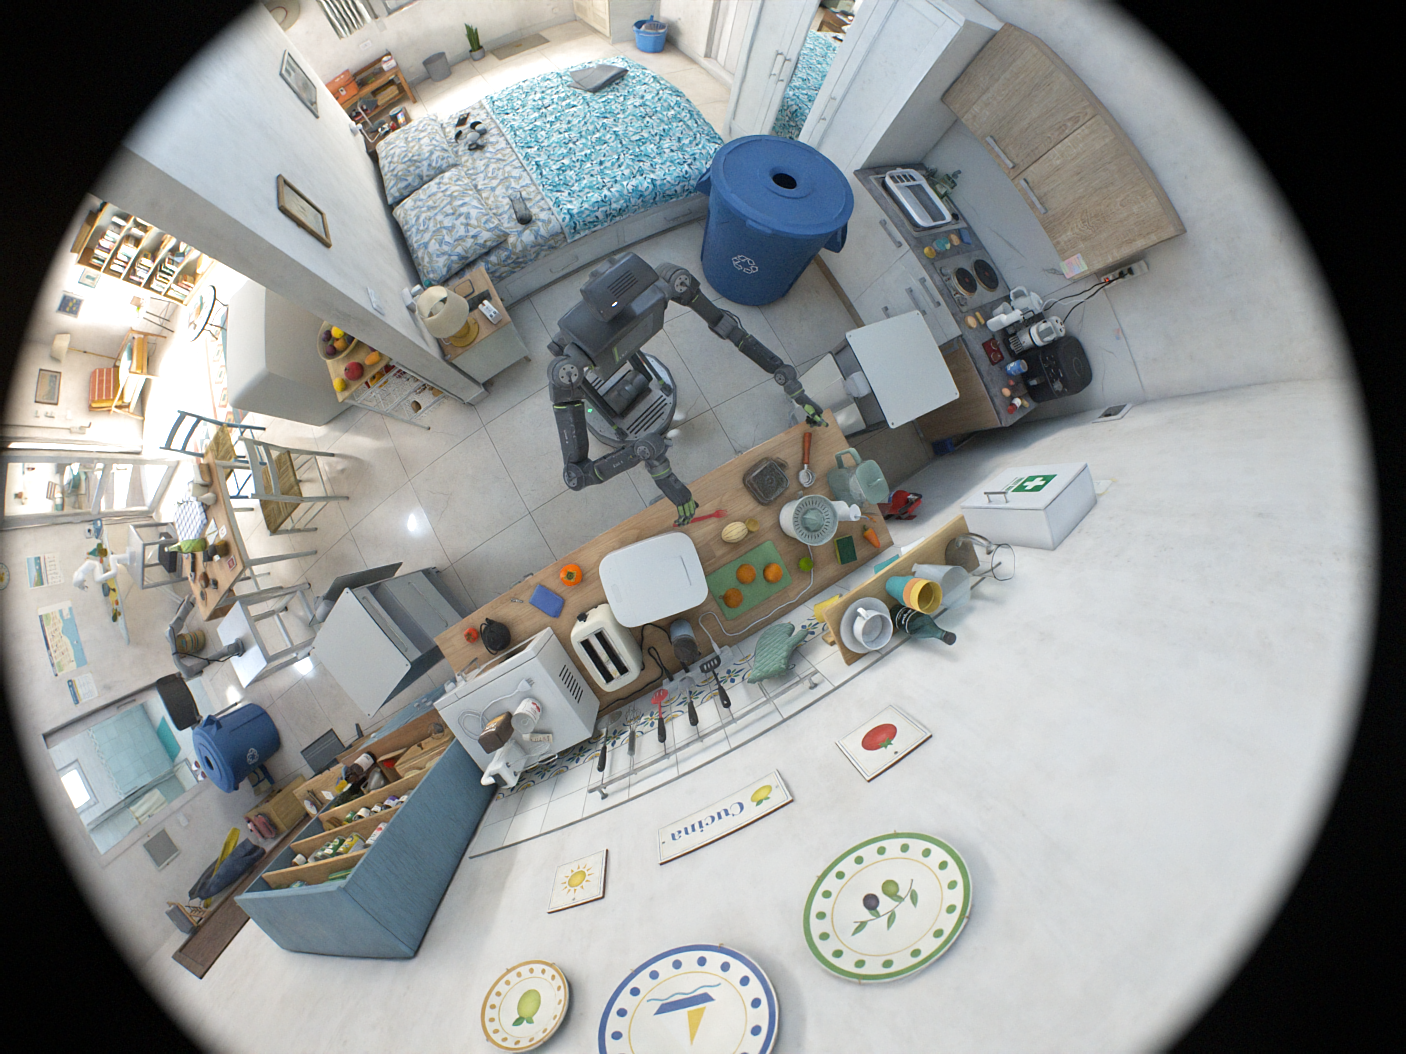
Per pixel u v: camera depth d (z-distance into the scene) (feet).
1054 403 5.413
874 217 5.021
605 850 2.523
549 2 4.509
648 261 7.060
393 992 1.350
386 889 2.016
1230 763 0.485
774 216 4.508
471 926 2.065
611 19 4.977
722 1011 1.047
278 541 6.832
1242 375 1.530
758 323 7.377
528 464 7.288
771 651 3.839
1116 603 1.770
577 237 5.766
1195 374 2.346
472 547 7.338
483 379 6.543
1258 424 1.183
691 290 3.616
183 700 4.983
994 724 1.819
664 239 7.029
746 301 7.104
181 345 5.541
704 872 2.003
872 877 1.427
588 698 4.641
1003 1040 0.389
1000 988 0.596
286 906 1.581
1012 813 1.273
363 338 3.506
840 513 4.566
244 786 6.327
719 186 4.397
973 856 1.221
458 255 4.785
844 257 6.374
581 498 7.438
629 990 1.268
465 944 1.871
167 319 5.160
